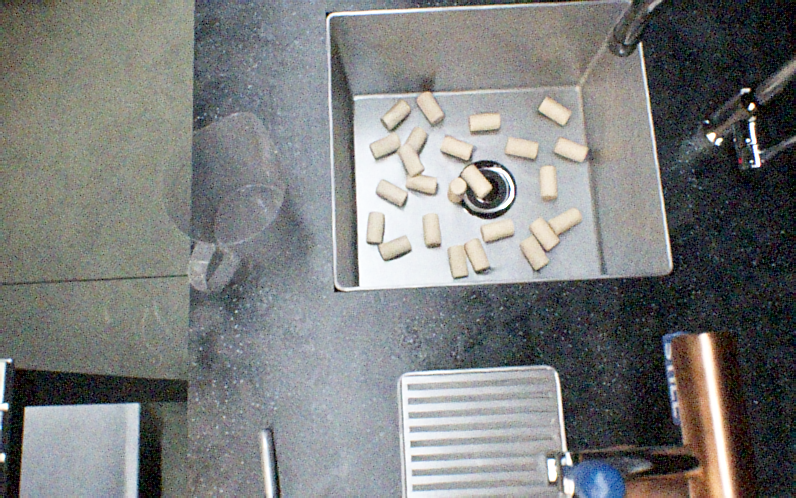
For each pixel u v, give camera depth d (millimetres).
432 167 972
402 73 942
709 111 769
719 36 796
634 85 810
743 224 747
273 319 725
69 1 1811
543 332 721
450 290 731
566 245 947
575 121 987
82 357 1606
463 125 986
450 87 987
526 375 689
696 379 393
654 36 796
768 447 695
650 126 772
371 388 709
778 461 692
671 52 792
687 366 398
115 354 1608
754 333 721
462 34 855
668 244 741
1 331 1620
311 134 770
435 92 995
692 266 737
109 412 1350
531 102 993
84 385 1018
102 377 1082
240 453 695
